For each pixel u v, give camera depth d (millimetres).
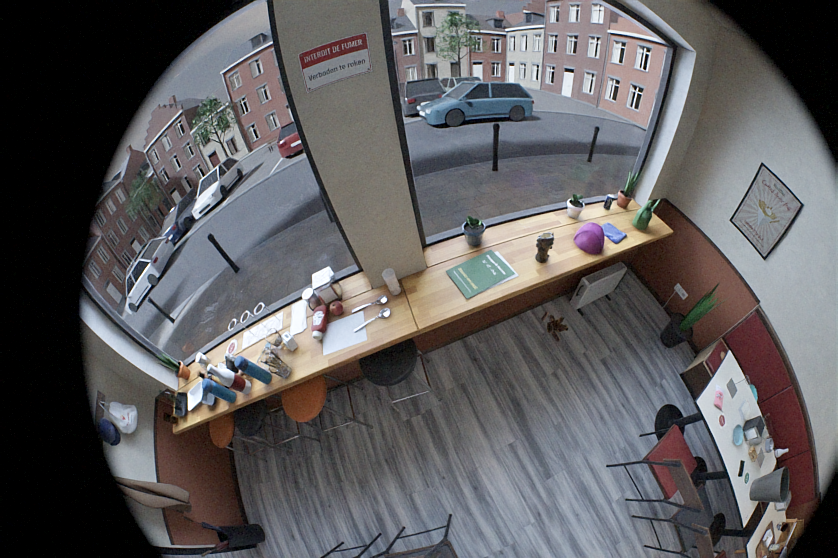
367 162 669
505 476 1455
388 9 288
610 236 1353
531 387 1809
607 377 1816
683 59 476
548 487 1390
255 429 981
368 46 335
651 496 1218
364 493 1358
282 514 1132
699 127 913
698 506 584
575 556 1053
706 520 676
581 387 1786
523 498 1359
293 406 1082
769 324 896
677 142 1065
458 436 1622
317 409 1097
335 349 976
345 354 965
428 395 1791
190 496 525
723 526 766
